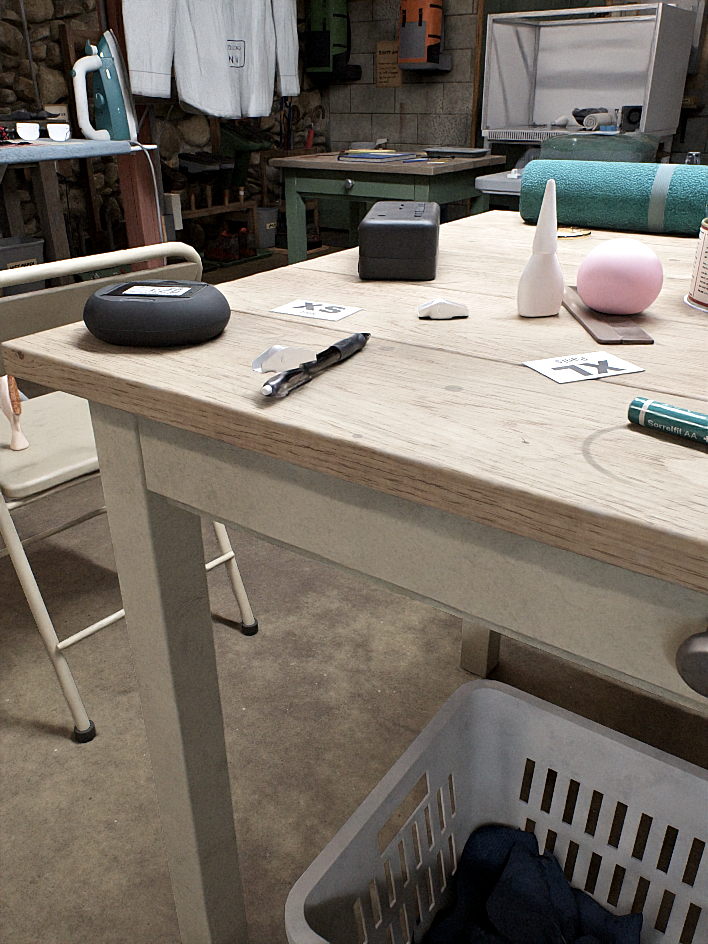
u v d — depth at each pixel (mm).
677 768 889
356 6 5582
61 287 1130
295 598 1667
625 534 334
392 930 906
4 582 1732
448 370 509
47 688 1422
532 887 976
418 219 734
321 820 1159
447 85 5408
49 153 1767
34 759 1270
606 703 1373
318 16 5411
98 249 4556
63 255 3876
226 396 469
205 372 510
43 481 1248
